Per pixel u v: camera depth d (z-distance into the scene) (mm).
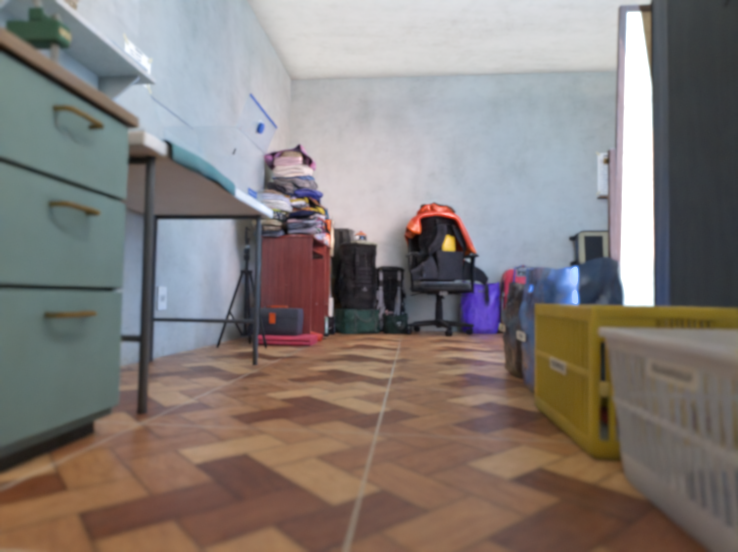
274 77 4415
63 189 932
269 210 2295
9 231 808
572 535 660
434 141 4844
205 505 735
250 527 668
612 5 3659
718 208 1627
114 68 1880
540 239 4705
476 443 1072
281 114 4663
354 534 653
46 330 893
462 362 2429
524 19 3860
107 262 1069
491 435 1137
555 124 4739
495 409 1406
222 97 3221
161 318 2277
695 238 1627
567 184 4704
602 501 773
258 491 791
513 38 4144
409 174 4854
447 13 3796
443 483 838
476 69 4715
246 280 2989
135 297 2234
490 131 4796
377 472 885
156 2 2385
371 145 4903
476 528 675
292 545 622
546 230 4704
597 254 4540
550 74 4765
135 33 2209
